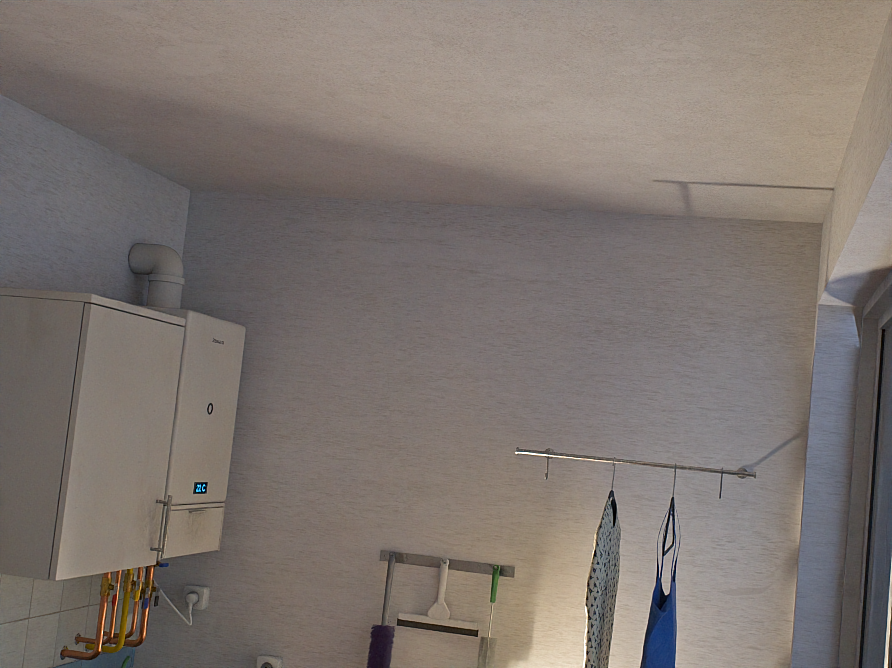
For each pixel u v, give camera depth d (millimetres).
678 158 2908
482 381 3663
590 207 3590
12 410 2881
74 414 2842
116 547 3069
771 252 3503
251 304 3870
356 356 3767
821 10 1897
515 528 3588
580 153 2956
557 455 3227
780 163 2857
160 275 3567
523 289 3665
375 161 3271
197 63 2527
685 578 3457
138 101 2889
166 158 3508
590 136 2789
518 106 2603
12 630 3166
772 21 1964
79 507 2883
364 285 3787
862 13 1892
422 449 3683
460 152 3071
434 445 3675
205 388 3500
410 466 3686
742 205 3353
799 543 3357
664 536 2955
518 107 2611
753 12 1934
